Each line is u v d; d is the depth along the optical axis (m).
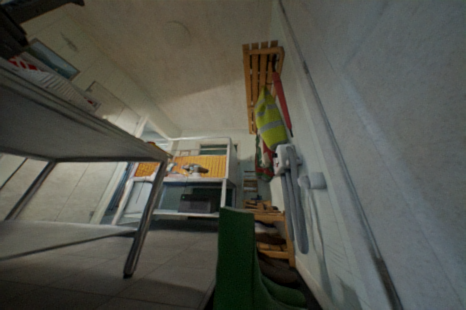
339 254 0.390
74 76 1.521
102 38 1.717
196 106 2.880
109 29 1.623
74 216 1.497
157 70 2.114
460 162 0.161
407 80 0.213
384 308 0.242
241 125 3.523
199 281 0.627
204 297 0.523
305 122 0.607
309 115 0.562
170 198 2.934
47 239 0.494
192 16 1.485
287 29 0.799
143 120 2.491
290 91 0.822
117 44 1.778
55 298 0.491
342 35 0.351
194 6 1.408
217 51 1.819
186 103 2.802
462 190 0.160
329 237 0.440
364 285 0.283
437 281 0.181
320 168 0.484
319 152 0.488
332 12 0.405
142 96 2.486
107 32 1.653
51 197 1.332
